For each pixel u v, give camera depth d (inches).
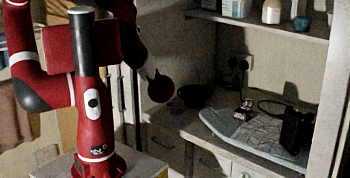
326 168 38.43
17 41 47.95
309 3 63.25
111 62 48.15
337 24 32.96
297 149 50.29
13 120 72.83
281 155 51.25
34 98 45.44
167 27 67.28
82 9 42.03
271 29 57.23
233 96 74.70
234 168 58.97
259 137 55.93
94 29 43.96
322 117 37.03
